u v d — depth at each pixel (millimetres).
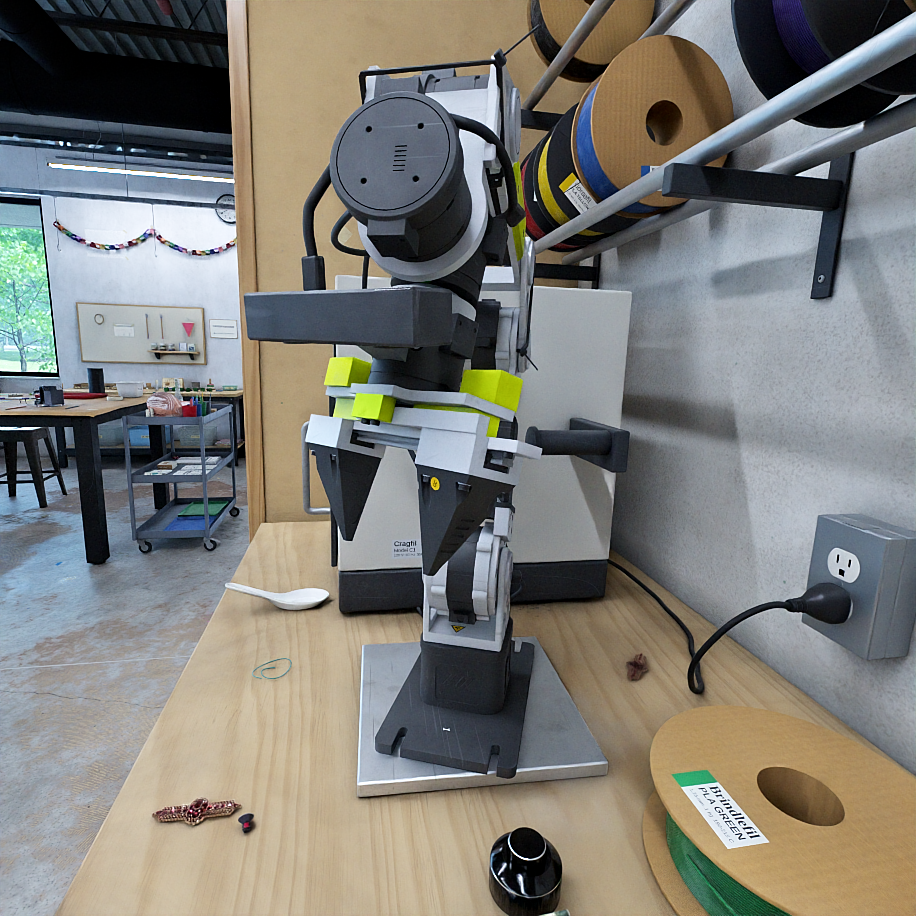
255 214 1080
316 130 1072
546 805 446
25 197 5726
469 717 515
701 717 461
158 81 3955
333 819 427
